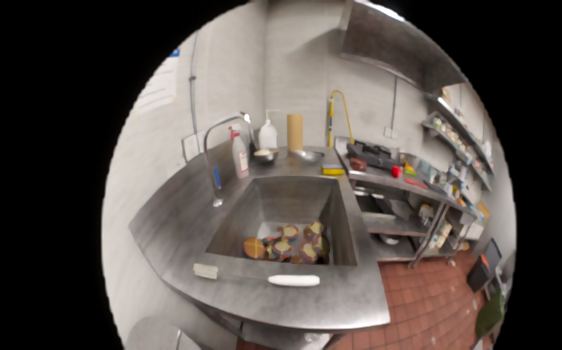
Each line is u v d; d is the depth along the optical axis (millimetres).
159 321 95
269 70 741
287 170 699
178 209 324
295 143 897
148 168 157
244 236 598
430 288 1115
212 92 335
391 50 389
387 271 1334
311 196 717
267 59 648
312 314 235
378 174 739
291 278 264
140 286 140
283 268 301
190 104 243
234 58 327
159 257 234
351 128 1116
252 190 650
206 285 253
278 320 224
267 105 995
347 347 869
